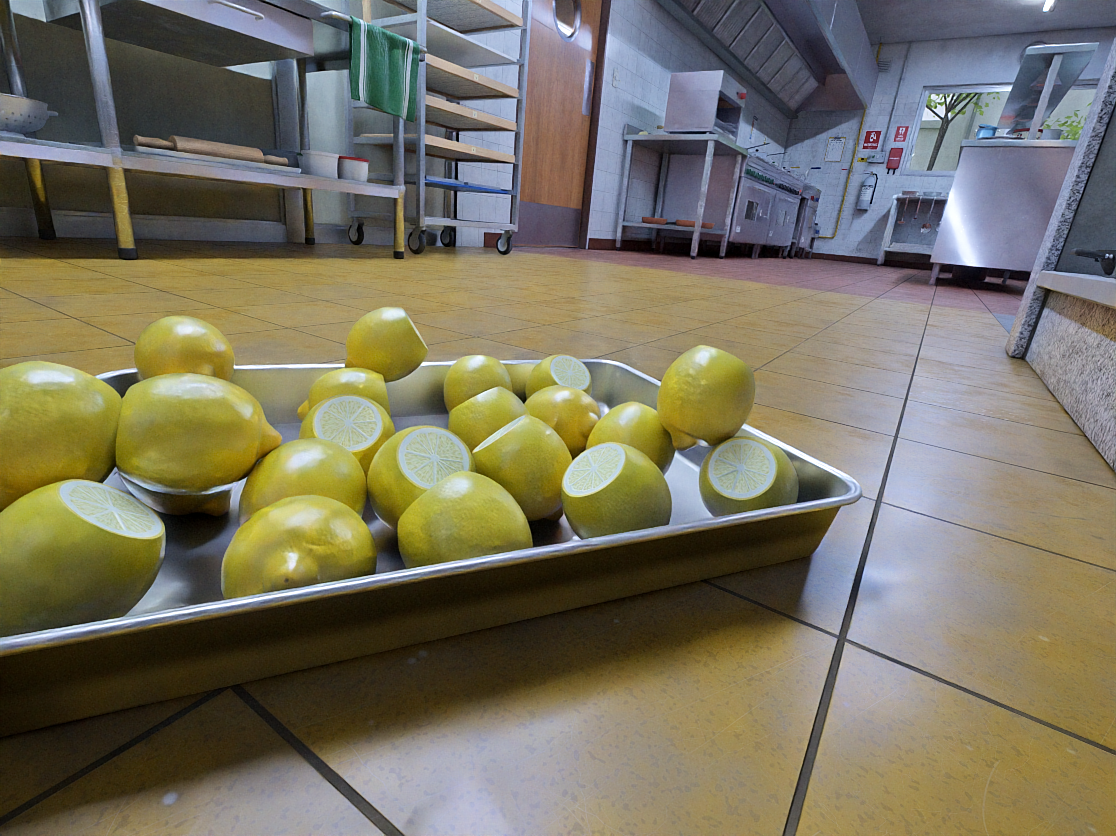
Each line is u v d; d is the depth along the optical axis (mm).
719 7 4898
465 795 191
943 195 7508
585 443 433
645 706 233
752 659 265
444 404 540
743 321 1348
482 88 2622
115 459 268
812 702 243
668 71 4885
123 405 259
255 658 219
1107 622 317
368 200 2761
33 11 1661
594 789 197
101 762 191
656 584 302
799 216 7186
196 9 1375
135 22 1468
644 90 4631
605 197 4546
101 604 221
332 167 1850
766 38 5822
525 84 2682
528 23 2596
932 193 7167
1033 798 208
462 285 1540
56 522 213
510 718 222
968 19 6503
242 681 223
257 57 1723
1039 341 1076
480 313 1128
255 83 2208
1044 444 624
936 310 2069
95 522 221
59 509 216
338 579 225
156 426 257
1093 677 273
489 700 229
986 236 3594
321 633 226
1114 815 205
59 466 241
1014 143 3416
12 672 182
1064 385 816
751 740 222
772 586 322
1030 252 3494
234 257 1708
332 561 224
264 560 217
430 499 259
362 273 1603
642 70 4527
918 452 563
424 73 2195
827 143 8113
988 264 3620
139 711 210
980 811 202
